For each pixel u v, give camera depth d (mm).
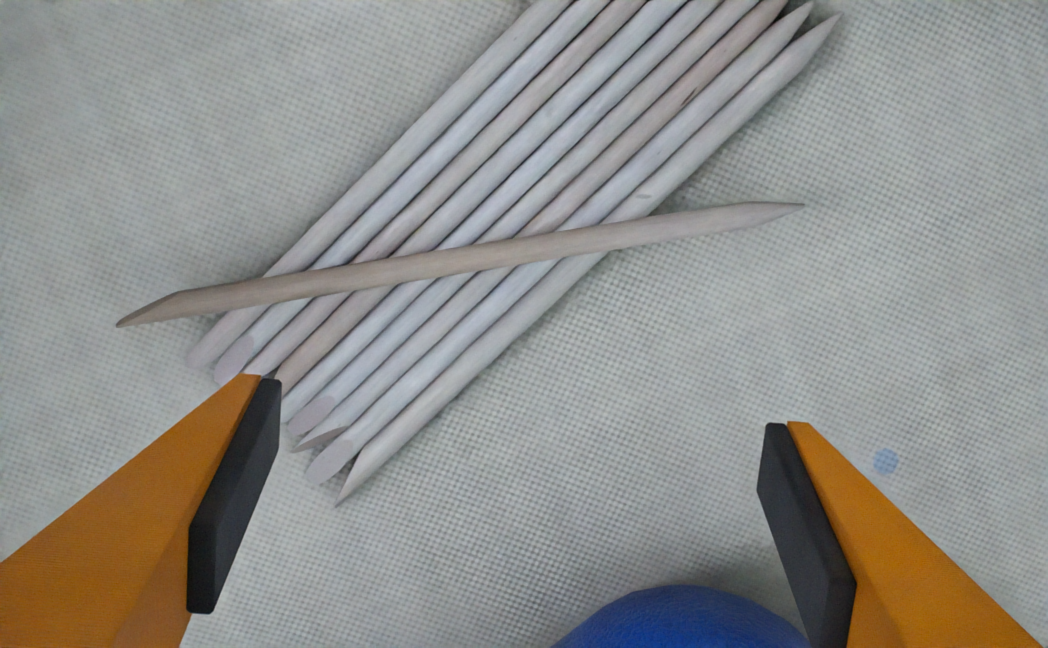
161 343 256
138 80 241
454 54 245
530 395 265
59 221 247
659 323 263
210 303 244
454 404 263
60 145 243
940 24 251
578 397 266
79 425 259
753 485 275
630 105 245
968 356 271
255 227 251
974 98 256
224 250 252
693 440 271
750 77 246
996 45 253
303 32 241
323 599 274
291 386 255
